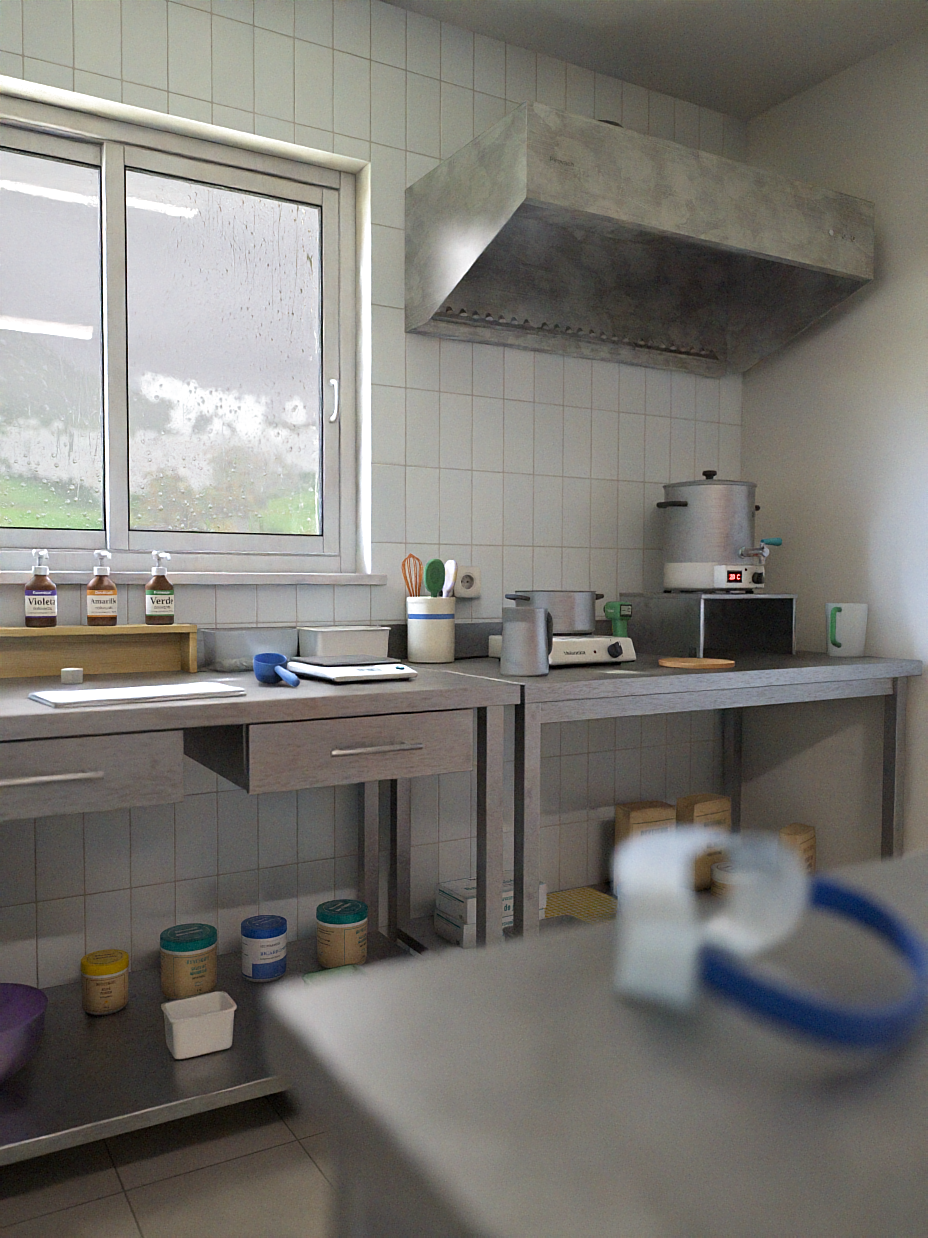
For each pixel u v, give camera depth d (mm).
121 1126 1644
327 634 2297
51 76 2122
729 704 2320
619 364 2922
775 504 3068
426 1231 387
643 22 2584
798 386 2982
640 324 2903
